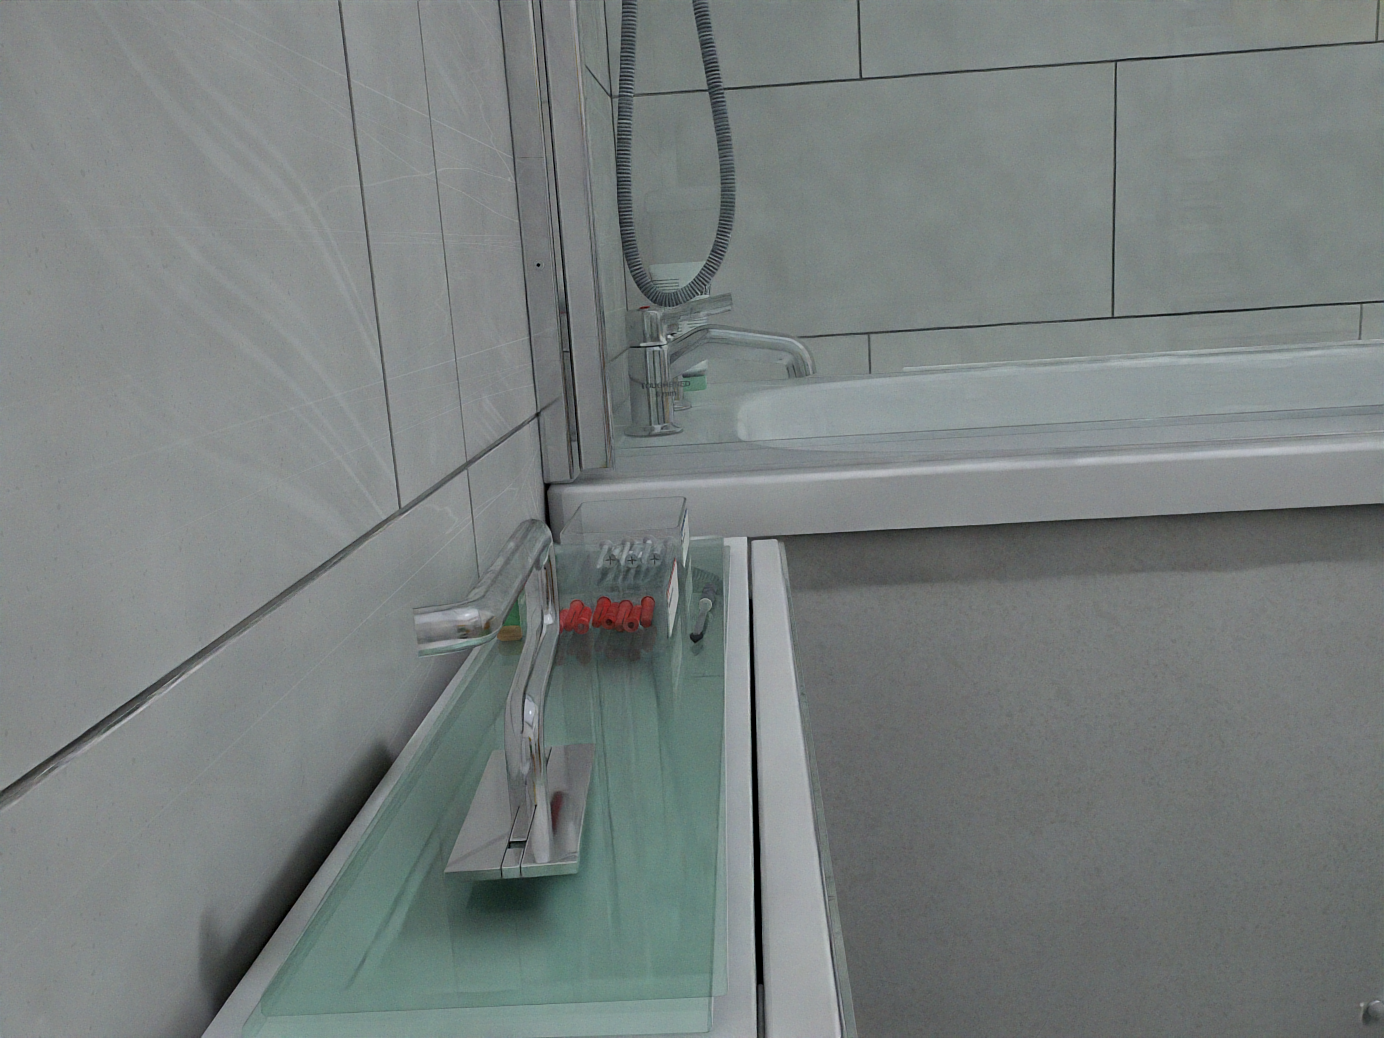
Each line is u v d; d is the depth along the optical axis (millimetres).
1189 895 861
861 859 864
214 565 318
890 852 862
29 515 239
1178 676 826
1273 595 811
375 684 445
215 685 315
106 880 259
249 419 346
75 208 261
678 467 861
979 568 814
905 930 875
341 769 404
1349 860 850
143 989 271
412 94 539
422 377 531
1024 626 822
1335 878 854
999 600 819
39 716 238
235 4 352
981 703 835
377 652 449
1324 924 862
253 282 354
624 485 803
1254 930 865
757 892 811
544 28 761
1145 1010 882
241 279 345
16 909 228
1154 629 819
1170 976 876
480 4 698
